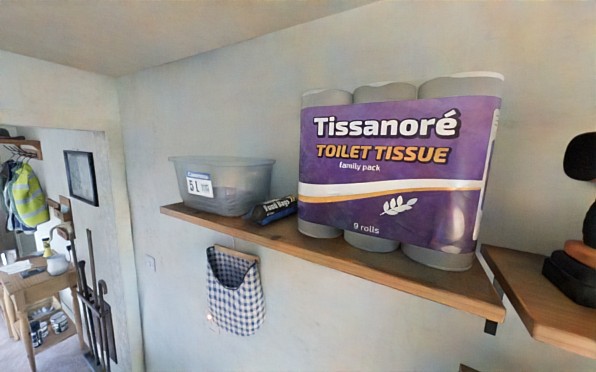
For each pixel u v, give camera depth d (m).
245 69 0.662
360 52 0.491
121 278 1.187
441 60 0.419
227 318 0.678
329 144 0.378
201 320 0.962
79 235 1.680
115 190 1.109
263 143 0.663
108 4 0.500
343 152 0.369
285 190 0.644
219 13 0.521
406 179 0.325
